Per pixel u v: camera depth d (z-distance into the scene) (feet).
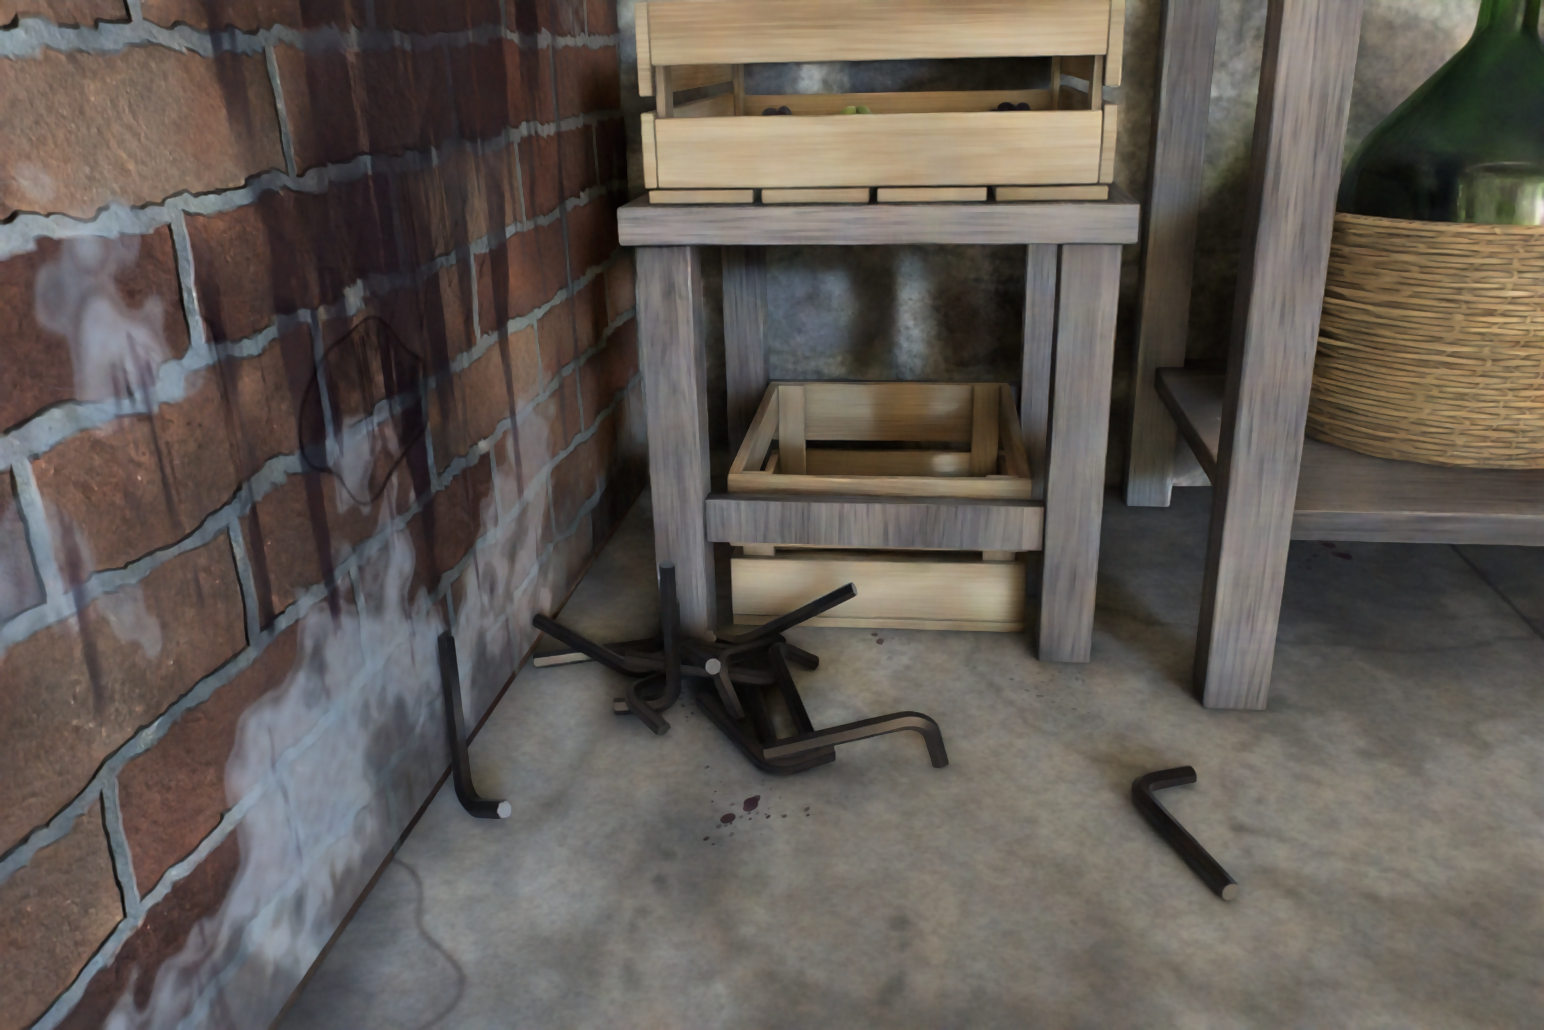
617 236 4.414
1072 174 3.001
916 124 3.006
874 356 4.776
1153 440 4.495
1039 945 2.390
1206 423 3.747
